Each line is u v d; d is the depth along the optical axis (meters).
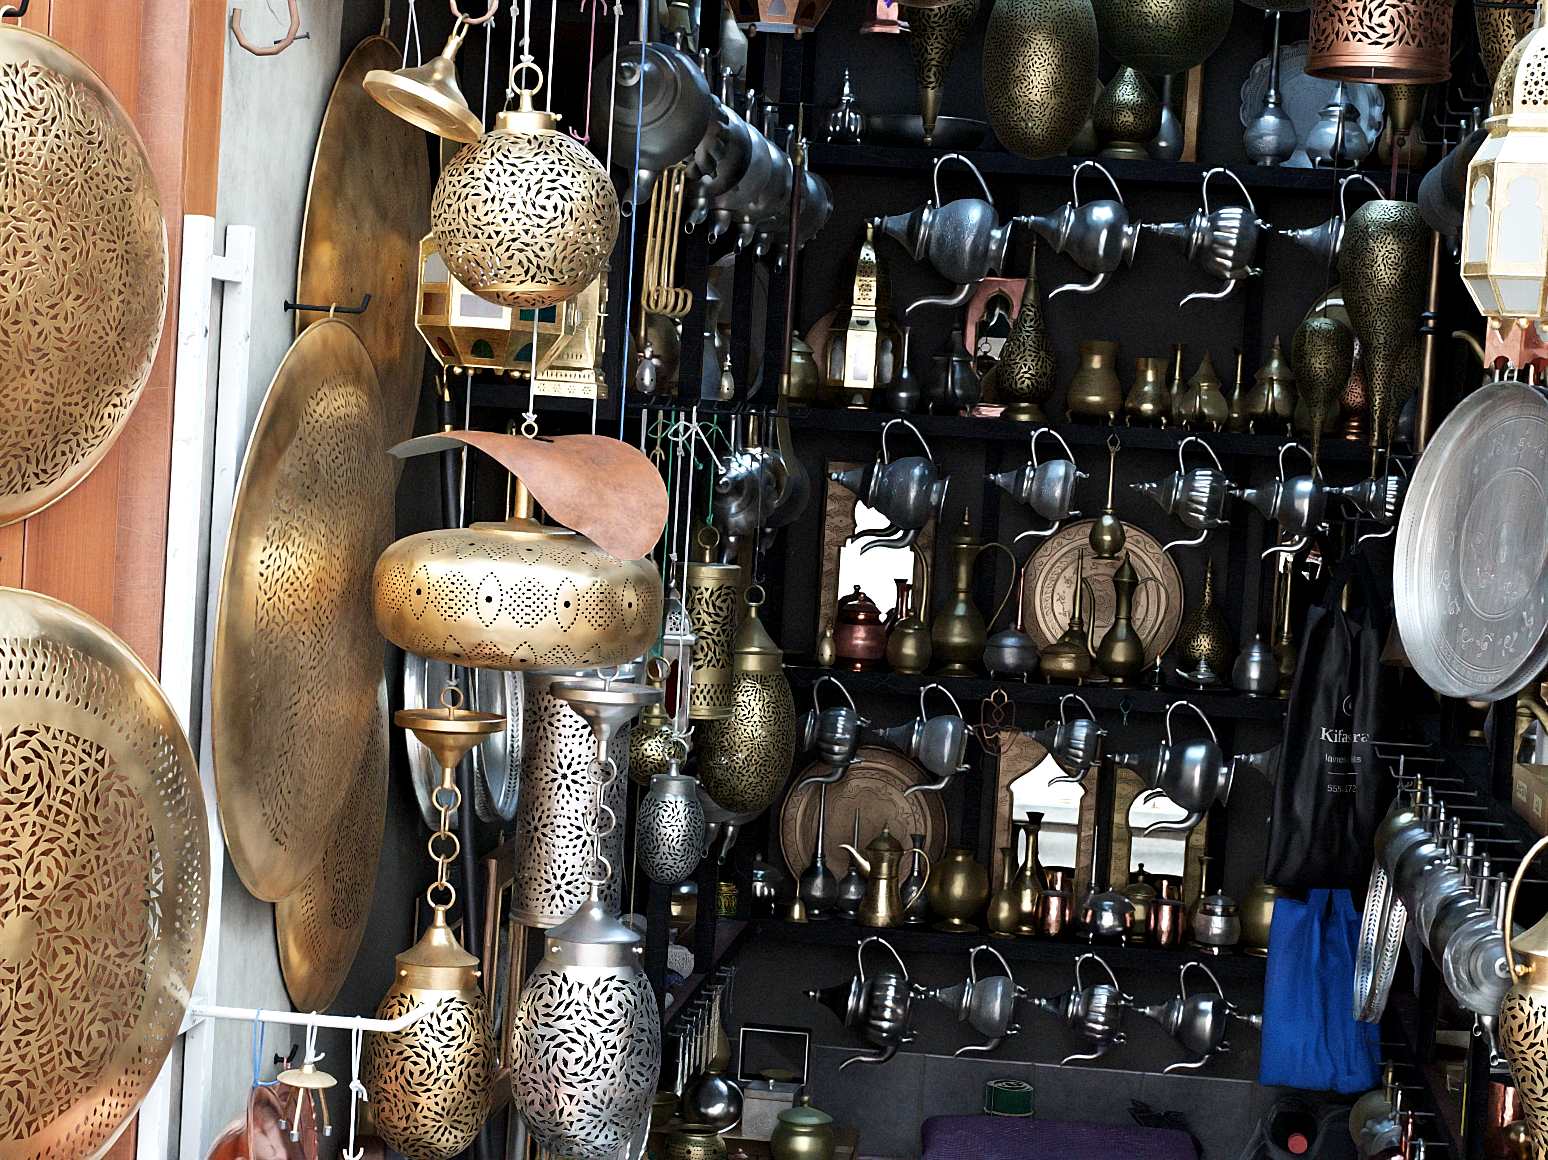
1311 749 5.109
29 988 2.691
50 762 2.691
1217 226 5.385
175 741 2.723
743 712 4.365
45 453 2.658
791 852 5.786
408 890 3.828
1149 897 5.633
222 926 3.033
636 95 3.553
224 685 2.856
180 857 2.716
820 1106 5.842
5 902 2.660
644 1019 3.311
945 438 5.762
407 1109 3.349
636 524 3.104
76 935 2.600
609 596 3.046
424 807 3.692
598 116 3.631
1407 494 3.402
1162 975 5.759
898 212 5.753
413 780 3.665
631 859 5.482
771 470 4.868
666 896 4.507
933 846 5.764
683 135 3.634
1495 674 3.239
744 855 5.602
